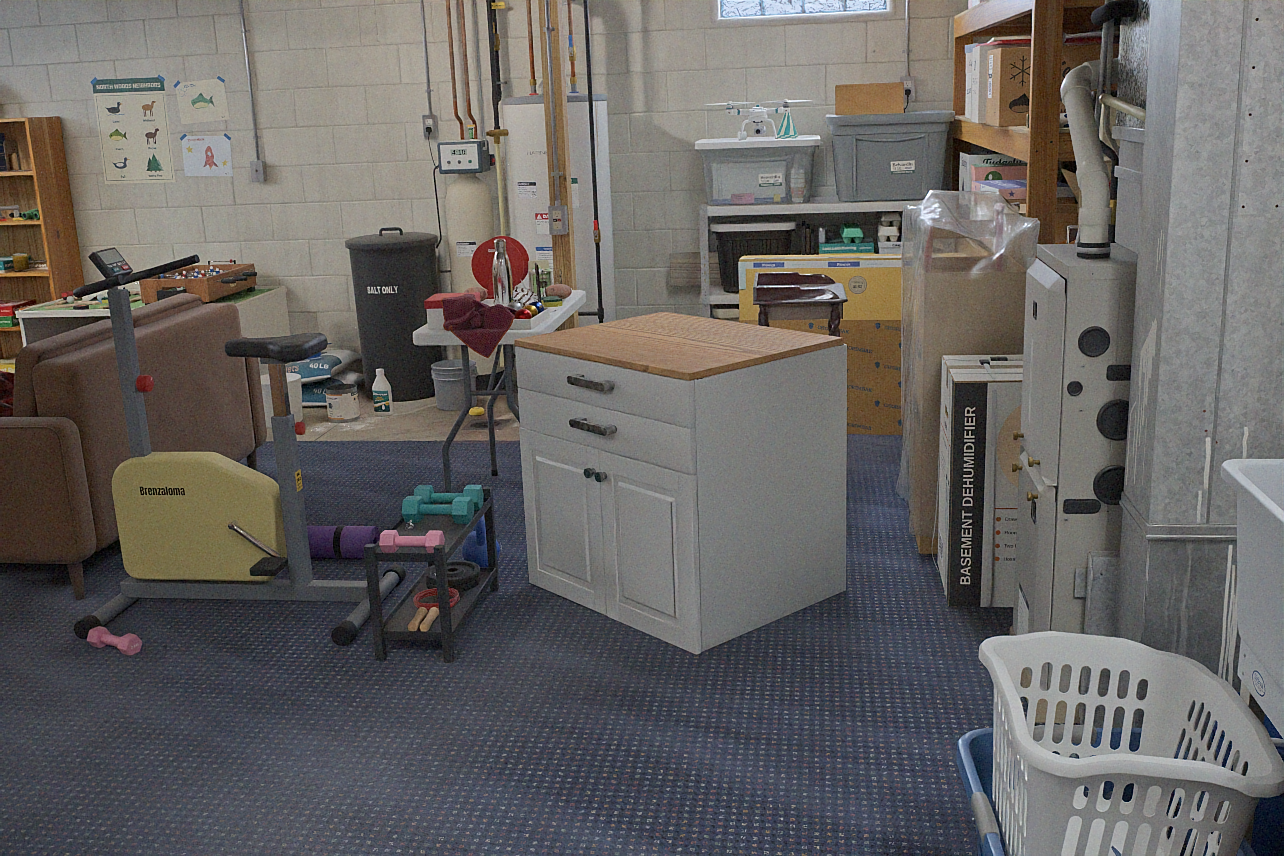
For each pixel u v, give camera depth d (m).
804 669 3.303
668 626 3.480
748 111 6.047
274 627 3.713
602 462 3.559
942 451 3.825
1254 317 2.410
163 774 2.904
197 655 3.541
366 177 6.714
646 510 3.452
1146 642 2.608
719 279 6.491
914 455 4.280
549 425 3.721
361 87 6.592
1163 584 2.571
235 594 3.823
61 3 6.692
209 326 4.736
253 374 5.101
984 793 2.386
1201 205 2.370
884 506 4.560
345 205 6.769
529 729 3.048
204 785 2.849
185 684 3.362
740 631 3.517
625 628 3.606
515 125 5.953
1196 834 2.058
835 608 3.683
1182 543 2.544
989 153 5.671
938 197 5.963
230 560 3.773
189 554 3.786
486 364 6.595
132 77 6.745
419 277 6.393
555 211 4.958
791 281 4.664
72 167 6.925
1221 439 2.479
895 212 5.989
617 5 6.308
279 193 6.802
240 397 4.991
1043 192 3.976
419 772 2.870
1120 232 2.986
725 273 6.190
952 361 3.735
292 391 6.085
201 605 3.903
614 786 2.779
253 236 6.886
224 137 6.761
